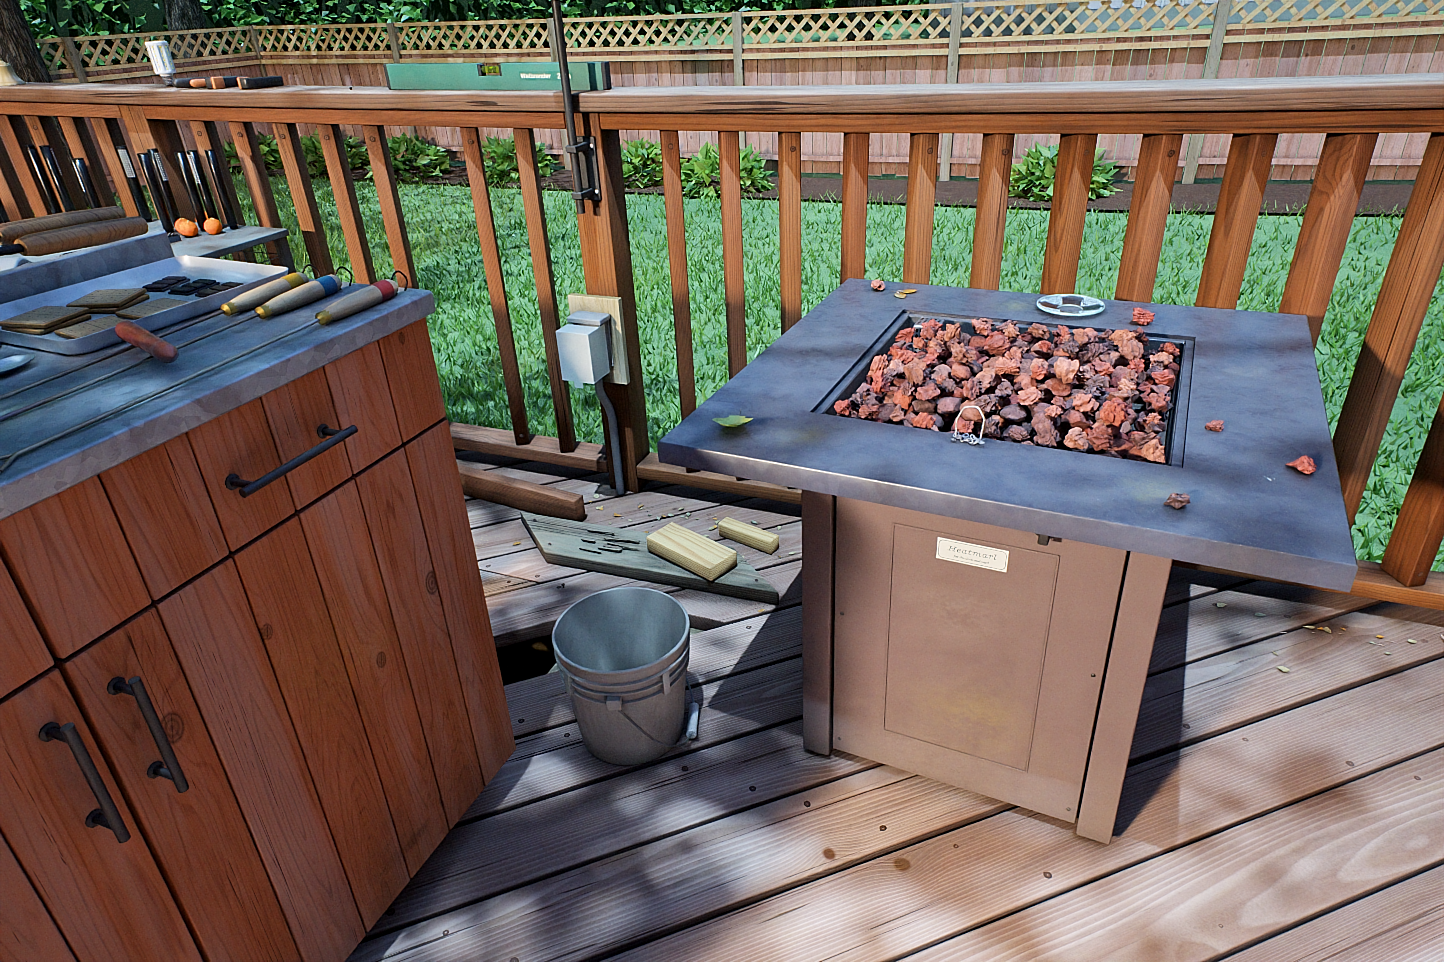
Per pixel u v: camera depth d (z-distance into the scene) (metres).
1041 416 1.251
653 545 2.137
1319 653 1.805
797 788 1.560
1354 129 1.533
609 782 1.591
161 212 2.427
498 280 2.366
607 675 1.494
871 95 1.766
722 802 1.541
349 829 1.212
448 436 1.278
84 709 0.862
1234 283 1.715
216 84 2.405
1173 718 1.667
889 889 1.383
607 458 2.475
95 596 0.850
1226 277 1.707
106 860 0.901
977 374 1.362
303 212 2.504
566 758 1.645
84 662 0.849
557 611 2.033
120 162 2.693
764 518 2.342
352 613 1.155
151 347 0.957
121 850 0.914
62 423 0.854
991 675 1.381
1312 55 7.393
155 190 2.402
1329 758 1.574
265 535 1.016
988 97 1.691
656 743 1.610
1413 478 1.797
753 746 1.650
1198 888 1.366
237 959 1.072
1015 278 5.980
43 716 0.824
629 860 1.449
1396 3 7.080
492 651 1.457
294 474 1.039
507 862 1.458
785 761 1.615
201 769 0.984
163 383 0.933
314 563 1.088
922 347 1.478
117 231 0.949
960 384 1.372
